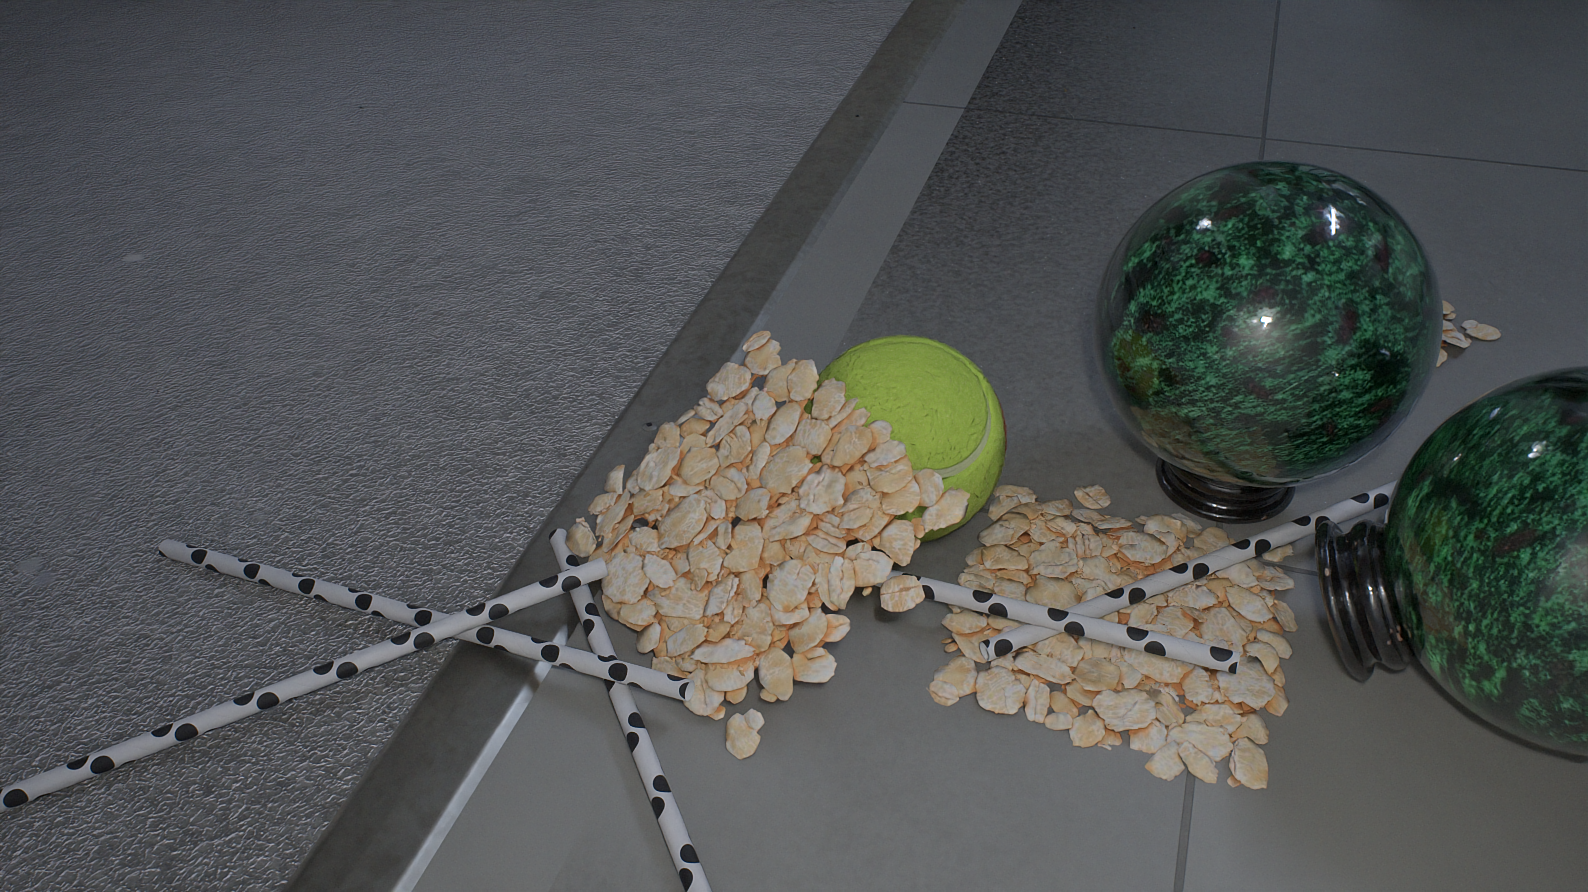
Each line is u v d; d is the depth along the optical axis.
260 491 0.443
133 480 0.451
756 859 0.321
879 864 0.318
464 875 0.321
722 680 0.352
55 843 0.334
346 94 0.709
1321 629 0.372
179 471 0.453
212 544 0.422
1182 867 0.314
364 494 0.439
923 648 0.373
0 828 0.338
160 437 0.470
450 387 0.486
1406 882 0.308
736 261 0.546
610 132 0.657
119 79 0.741
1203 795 0.330
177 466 0.456
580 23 0.781
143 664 0.382
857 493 0.355
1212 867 0.314
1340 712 0.349
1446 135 0.613
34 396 0.494
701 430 0.391
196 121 0.690
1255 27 0.728
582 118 0.672
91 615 0.399
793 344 0.499
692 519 0.375
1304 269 0.336
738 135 0.648
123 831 0.336
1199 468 0.373
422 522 0.426
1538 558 0.287
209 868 0.326
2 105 0.720
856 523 0.349
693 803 0.335
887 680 0.365
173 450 0.463
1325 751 0.339
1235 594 0.377
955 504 0.343
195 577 0.410
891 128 0.646
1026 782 0.335
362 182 0.625
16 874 0.327
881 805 0.332
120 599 0.404
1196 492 0.411
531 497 0.434
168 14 0.824
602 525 0.395
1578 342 0.477
